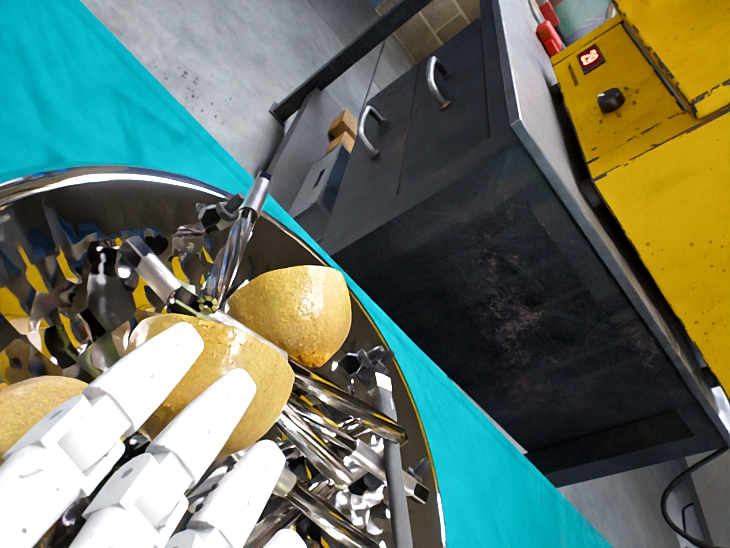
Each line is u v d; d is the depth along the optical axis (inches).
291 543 5.50
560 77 29.87
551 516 18.97
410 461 12.11
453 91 30.80
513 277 28.55
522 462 19.00
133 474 4.51
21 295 7.24
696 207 22.07
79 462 4.13
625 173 21.55
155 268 8.47
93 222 8.41
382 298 30.82
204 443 5.06
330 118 68.14
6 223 7.16
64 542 6.77
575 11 119.47
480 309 30.38
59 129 9.89
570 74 29.31
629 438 34.35
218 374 6.49
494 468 17.23
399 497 9.97
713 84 19.24
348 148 62.50
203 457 5.00
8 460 3.80
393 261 28.96
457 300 30.18
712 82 19.35
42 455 3.79
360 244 25.80
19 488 3.55
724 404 32.63
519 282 28.72
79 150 10.05
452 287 29.60
